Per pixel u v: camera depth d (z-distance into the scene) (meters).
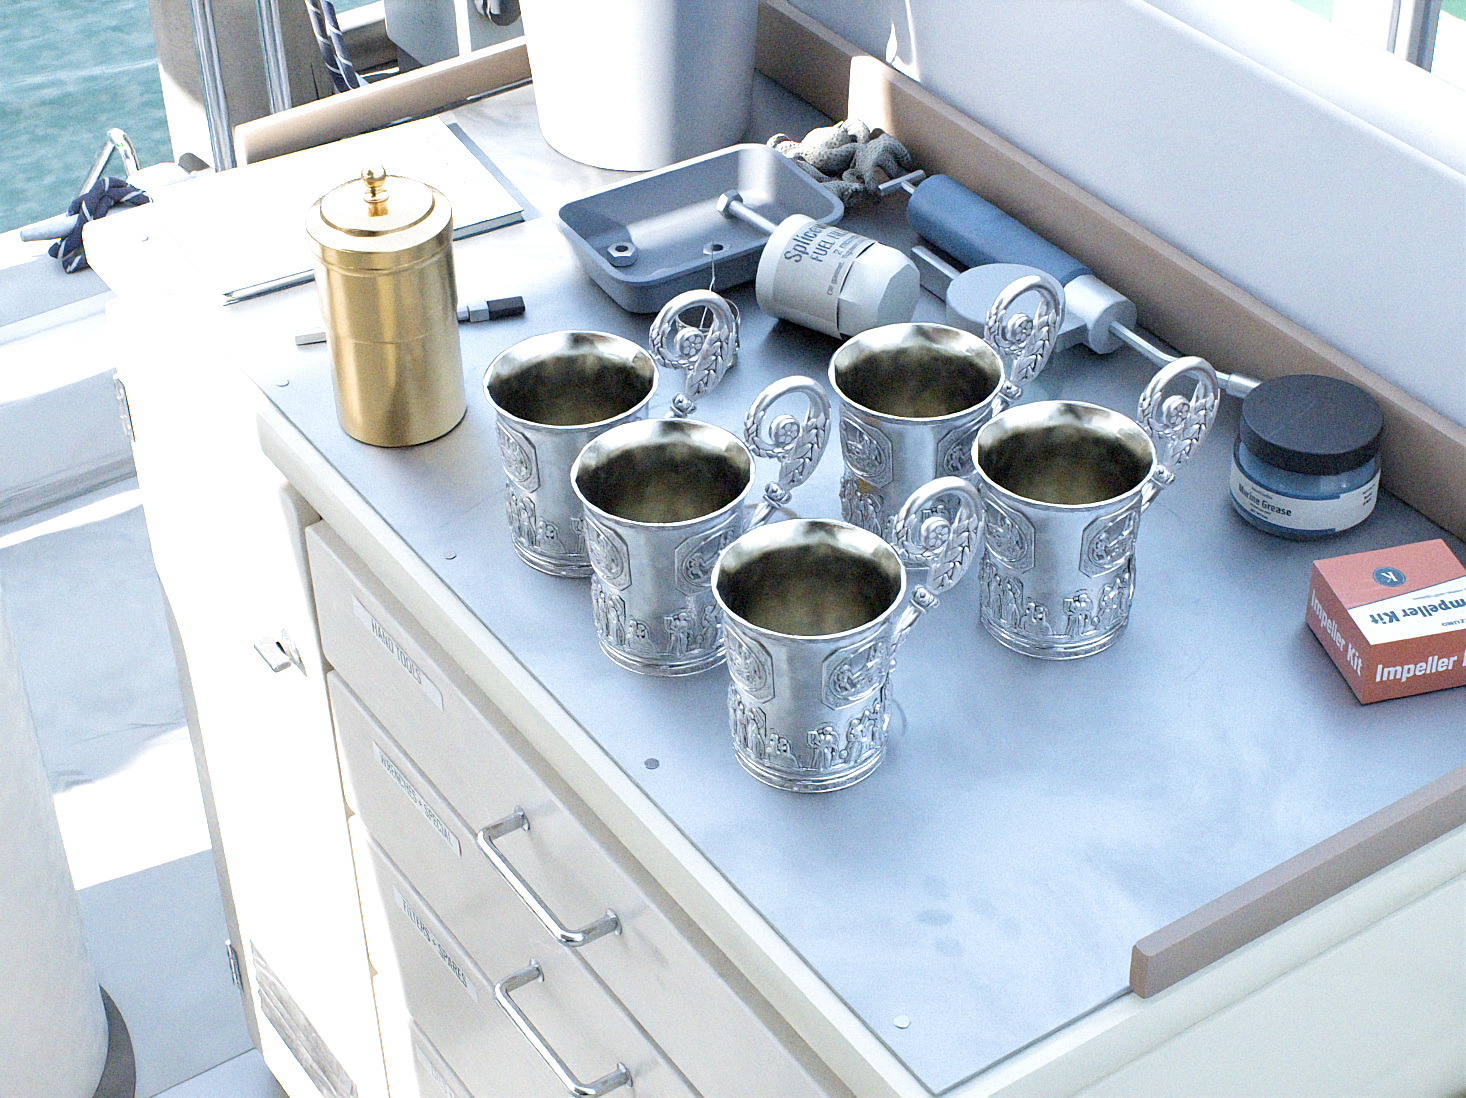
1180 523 1.480
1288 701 1.358
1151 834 1.283
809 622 1.345
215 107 2.898
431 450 1.555
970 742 1.340
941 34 1.753
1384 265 1.469
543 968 1.523
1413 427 1.457
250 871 2.038
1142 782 1.313
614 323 1.659
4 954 2.088
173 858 2.526
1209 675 1.376
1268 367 1.546
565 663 1.398
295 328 1.665
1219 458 1.528
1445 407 1.469
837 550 1.317
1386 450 1.483
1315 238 1.510
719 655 1.390
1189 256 1.591
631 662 1.387
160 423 1.799
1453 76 3.189
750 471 1.352
